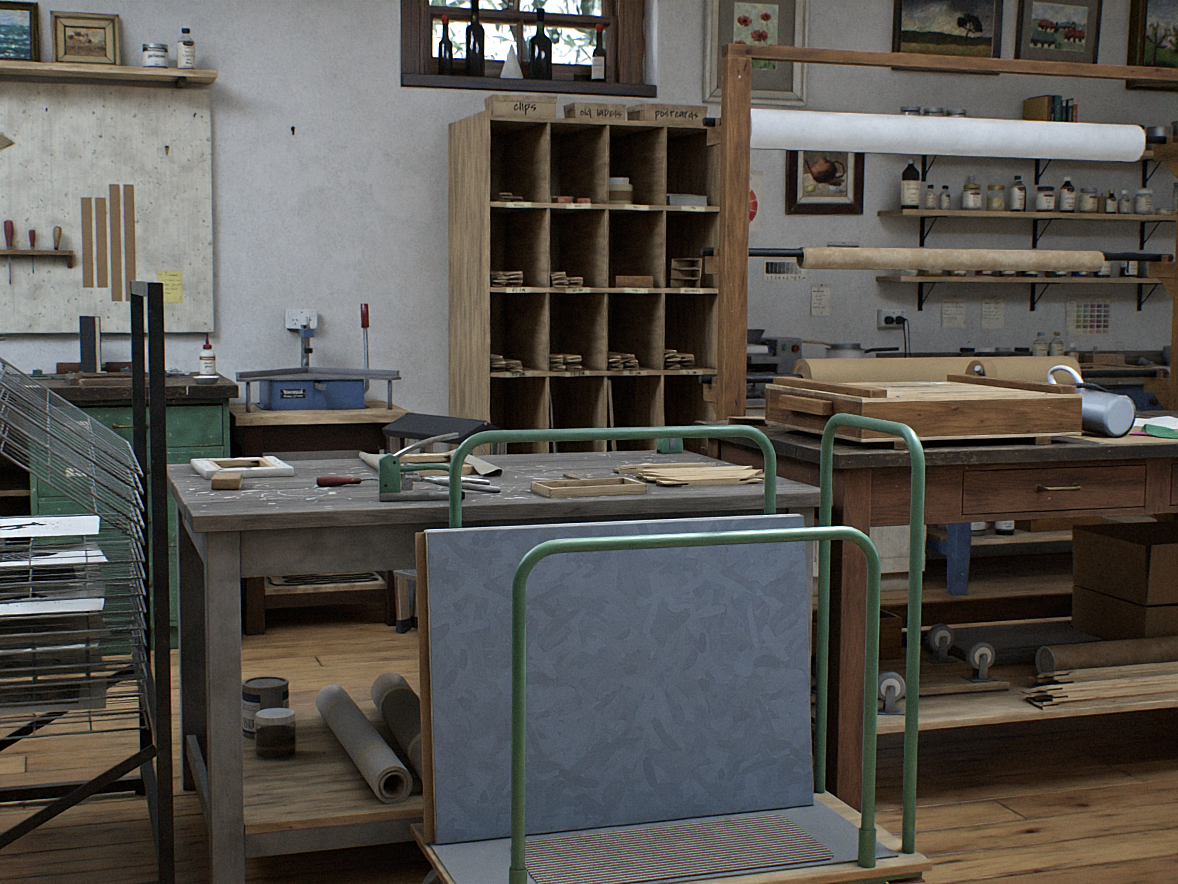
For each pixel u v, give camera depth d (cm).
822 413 375.8
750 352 651.5
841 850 309.7
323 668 522.7
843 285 695.2
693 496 346.1
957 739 447.2
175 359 610.3
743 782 330.8
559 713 318.8
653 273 613.8
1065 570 709.4
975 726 460.3
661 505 343.6
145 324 602.0
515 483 365.7
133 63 595.3
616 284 601.4
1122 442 387.9
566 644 319.7
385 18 622.4
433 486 359.4
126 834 366.5
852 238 694.3
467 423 544.4
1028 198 719.6
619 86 654.0
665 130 599.8
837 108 686.1
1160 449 384.8
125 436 532.9
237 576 319.7
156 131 596.6
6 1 576.9
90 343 581.7
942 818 381.3
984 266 480.1
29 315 588.9
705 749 328.3
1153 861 354.1
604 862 301.6
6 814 379.4
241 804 324.4
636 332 633.4
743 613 331.7
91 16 586.3
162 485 317.3
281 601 573.3
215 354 614.8
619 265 650.4
